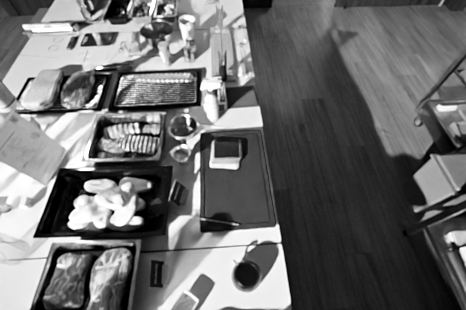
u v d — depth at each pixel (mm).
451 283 1425
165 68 1639
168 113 1428
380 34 3173
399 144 2238
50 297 857
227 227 1061
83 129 1360
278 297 939
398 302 1569
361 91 2600
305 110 2444
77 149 1289
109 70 1613
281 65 2807
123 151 1240
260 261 1008
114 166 1237
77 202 1068
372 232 1809
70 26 1793
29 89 1414
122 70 1626
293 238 1783
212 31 1831
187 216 1081
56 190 1106
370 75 2739
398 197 1959
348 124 2356
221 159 1214
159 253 1020
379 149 2206
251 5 3446
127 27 1895
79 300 888
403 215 1880
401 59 2902
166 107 1429
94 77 1531
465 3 3427
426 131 2323
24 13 3307
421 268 1678
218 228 1059
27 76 1589
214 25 1918
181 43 1788
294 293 1594
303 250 1738
